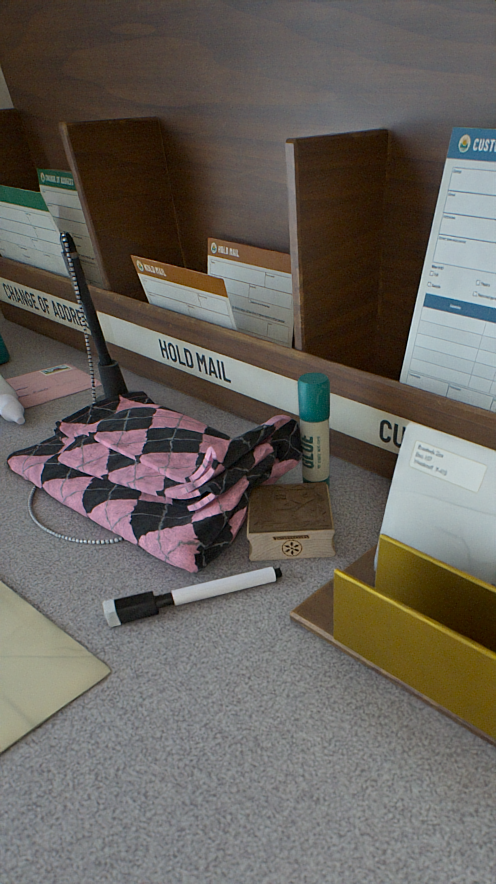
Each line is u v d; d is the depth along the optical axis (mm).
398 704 308
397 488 335
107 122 516
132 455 442
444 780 275
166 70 512
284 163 489
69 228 694
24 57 620
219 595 373
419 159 415
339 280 453
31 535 422
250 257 553
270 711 305
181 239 625
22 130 691
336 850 251
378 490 463
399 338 515
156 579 385
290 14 416
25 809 266
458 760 283
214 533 383
